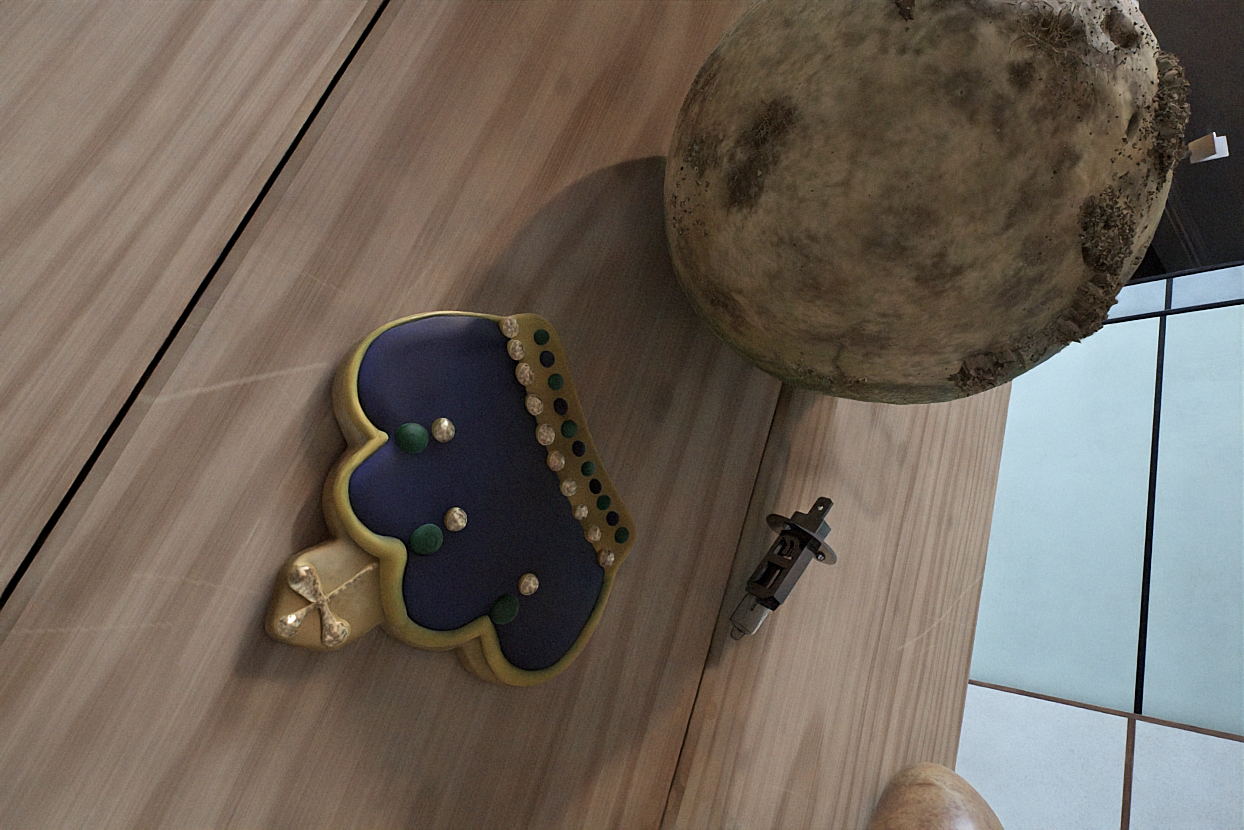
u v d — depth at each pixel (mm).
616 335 197
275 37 145
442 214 166
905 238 133
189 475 130
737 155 148
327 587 137
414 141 163
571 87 193
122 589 122
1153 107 136
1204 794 1281
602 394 192
